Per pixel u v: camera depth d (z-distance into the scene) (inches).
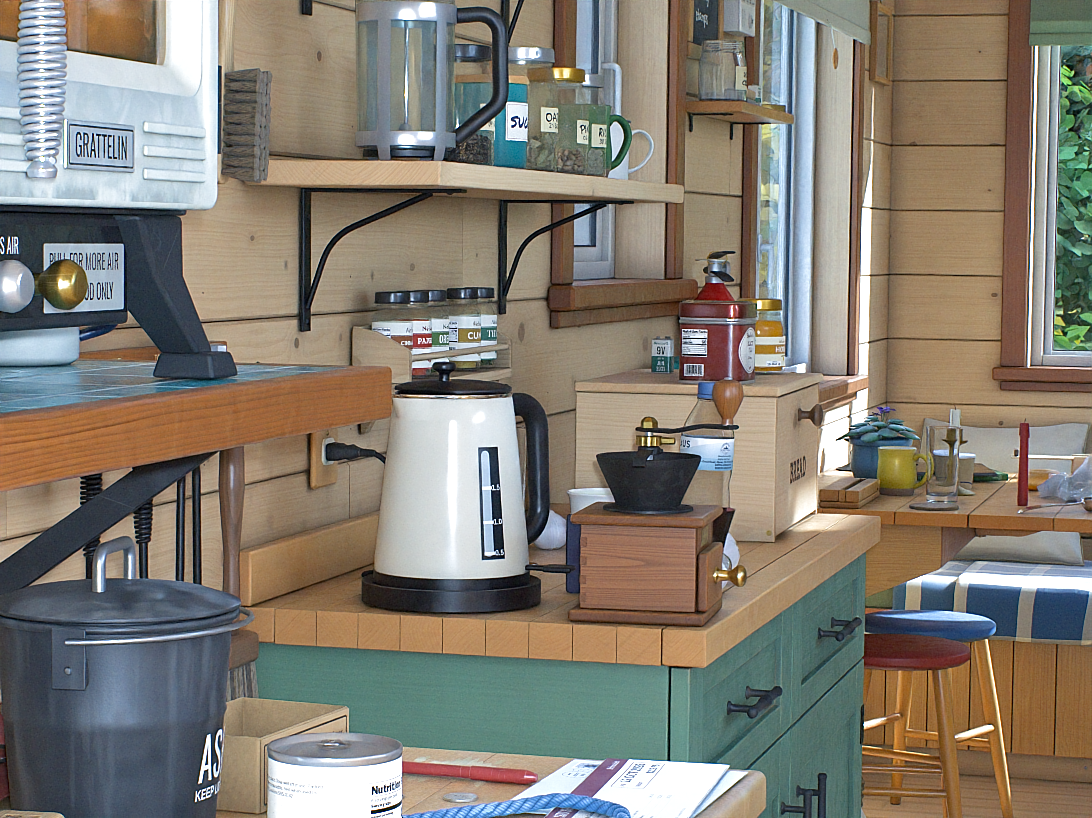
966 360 266.13
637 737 98.44
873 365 259.49
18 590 66.49
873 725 226.42
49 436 50.19
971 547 257.35
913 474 210.80
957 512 198.28
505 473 102.25
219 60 97.59
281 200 106.06
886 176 264.00
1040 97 265.77
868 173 252.73
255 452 104.22
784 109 189.44
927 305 266.87
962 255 265.58
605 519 98.55
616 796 72.07
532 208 141.18
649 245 171.44
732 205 191.68
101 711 63.95
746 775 75.89
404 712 100.93
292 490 108.23
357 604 103.09
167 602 64.73
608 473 99.81
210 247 99.23
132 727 64.09
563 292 144.02
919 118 265.93
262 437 60.65
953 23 264.40
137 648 63.89
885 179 263.41
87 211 56.88
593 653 98.30
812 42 241.59
